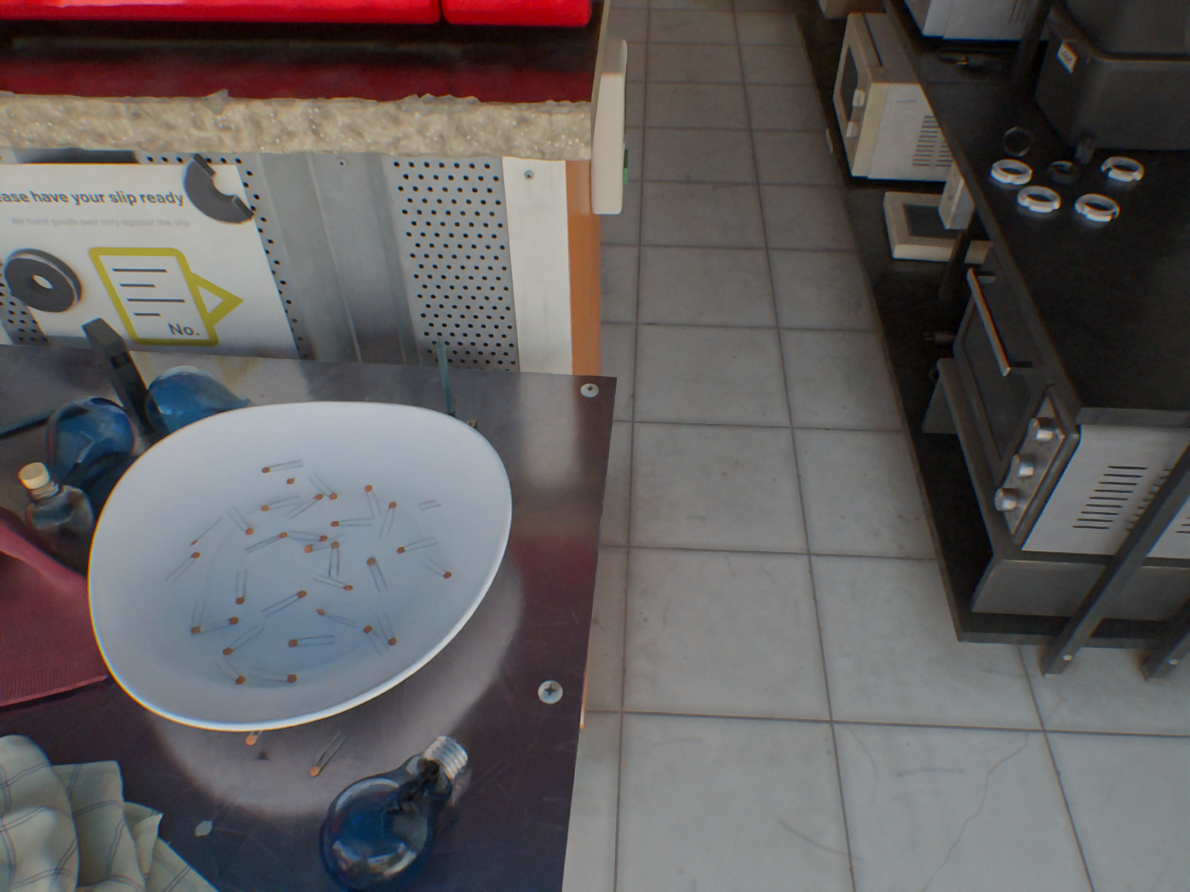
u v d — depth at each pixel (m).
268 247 0.752
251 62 0.665
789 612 1.493
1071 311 1.155
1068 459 1.137
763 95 2.847
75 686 0.561
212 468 0.659
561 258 0.741
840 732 1.345
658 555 1.577
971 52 1.726
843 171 2.351
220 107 0.627
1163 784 1.286
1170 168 1.414
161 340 0.832
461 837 0.502
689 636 1.462
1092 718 1.358
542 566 0.633
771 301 2.090
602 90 0.904
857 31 2.342
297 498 0.666
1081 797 1.273
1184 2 1.282
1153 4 1.287
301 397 0.756
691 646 1.449
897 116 2.175
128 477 0.618
